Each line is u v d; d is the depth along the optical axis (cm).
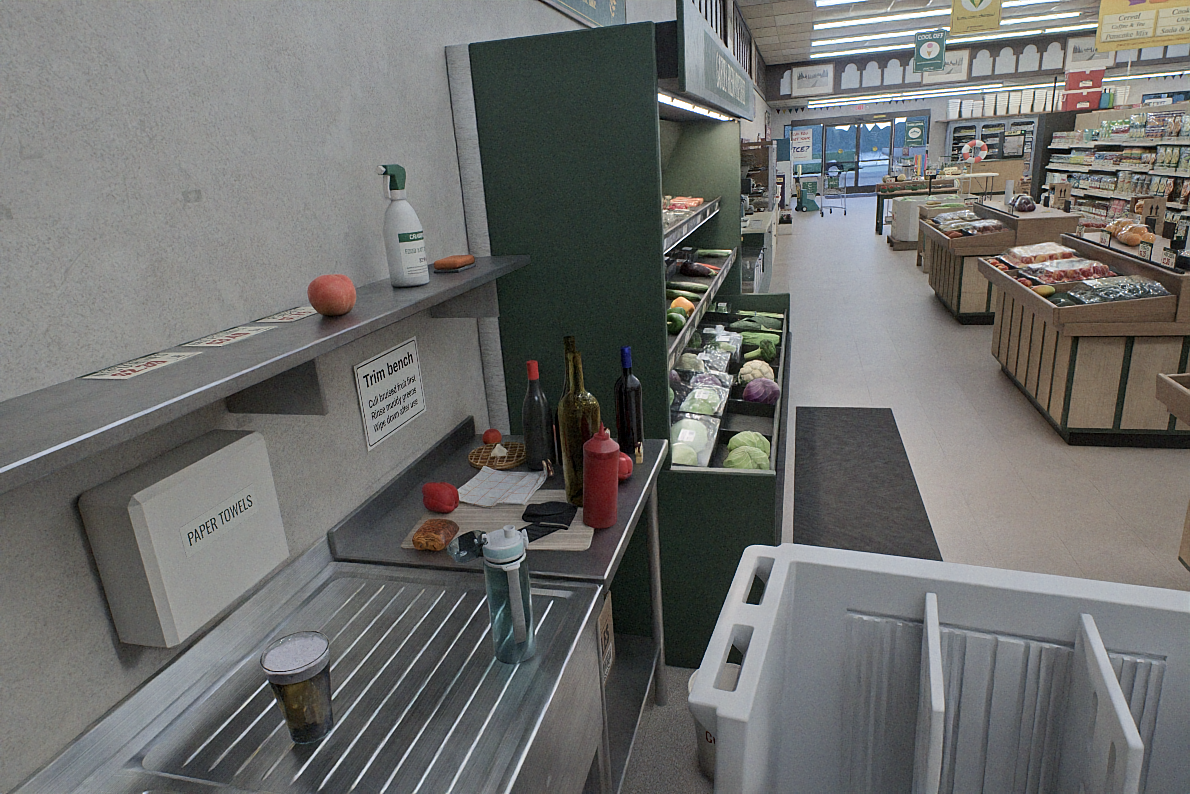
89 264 107.8
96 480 109.4
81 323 106.7
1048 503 351.6
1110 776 110.5
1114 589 131.7
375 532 173.4
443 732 111.2
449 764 105.2
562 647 127.5
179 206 123.1
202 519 113.9
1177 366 381.2
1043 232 633.2
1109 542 315.6
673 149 488.9
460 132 218.7
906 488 375.7
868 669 148.6
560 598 143.0
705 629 250.2
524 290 229.0
